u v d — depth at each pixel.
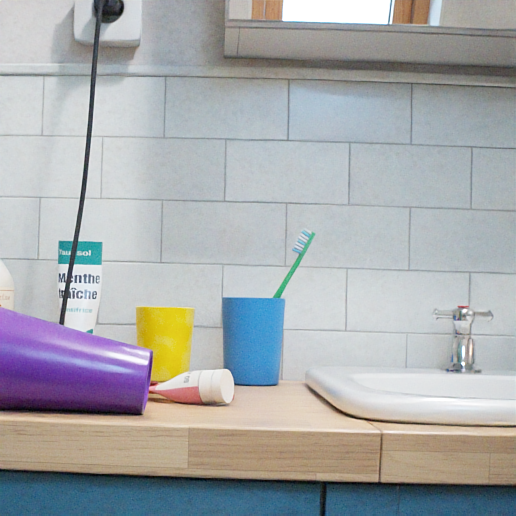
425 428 0.709
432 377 1.023
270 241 1.162
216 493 0.719
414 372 1.047
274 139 1.160
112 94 1.172
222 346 1.166
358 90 1.154
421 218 1.151
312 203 1.158
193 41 1.173
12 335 0.738
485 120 1.145
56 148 1.176
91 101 1.080
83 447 0.704
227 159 1.164
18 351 0.734
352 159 1.155
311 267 1.159
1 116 1.180
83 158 1.175
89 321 1.108
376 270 1.155
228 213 1.165
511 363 1.146
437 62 1.143
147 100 1.169
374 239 1.154
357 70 1.150
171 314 1.072
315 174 1.158
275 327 1.063
